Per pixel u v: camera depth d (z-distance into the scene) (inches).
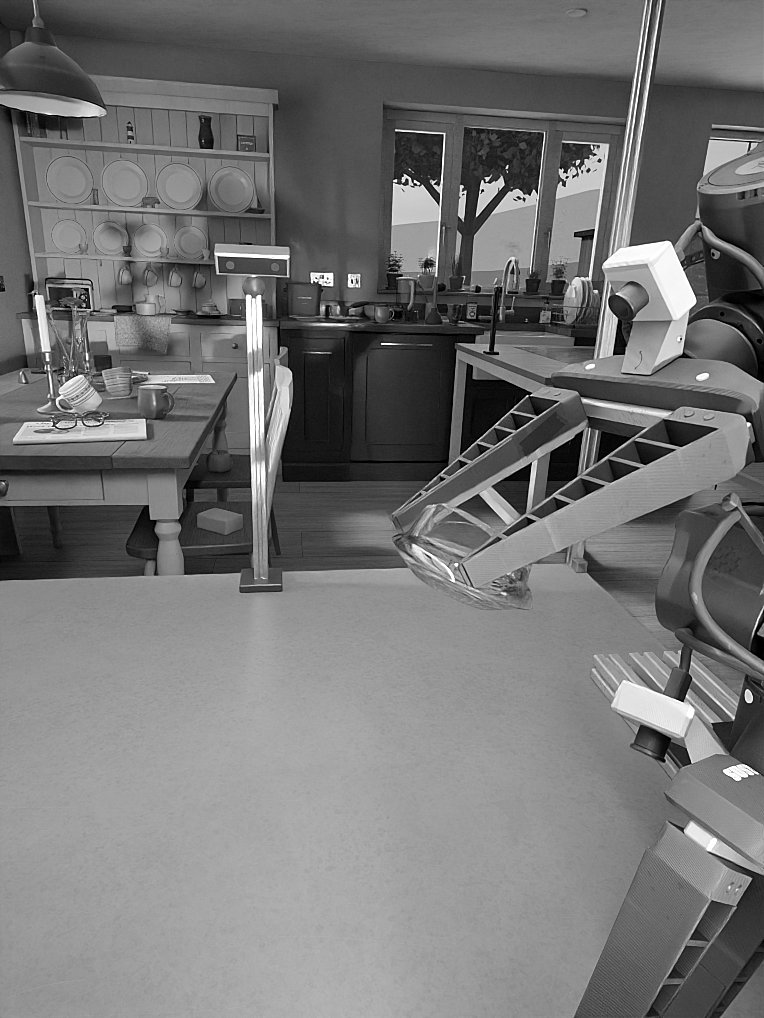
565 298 160.64
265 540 36.87
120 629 32.68
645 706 12.50
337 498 143.77
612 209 173.61
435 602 36.65
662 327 13.40
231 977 16.76
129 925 17.99
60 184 147.68
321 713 26.96
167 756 24.26
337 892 19.16
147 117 146.41
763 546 11.51
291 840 20.85
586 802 22.86
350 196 158.08
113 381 82.81
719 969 11.76
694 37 128.99
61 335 143.55
